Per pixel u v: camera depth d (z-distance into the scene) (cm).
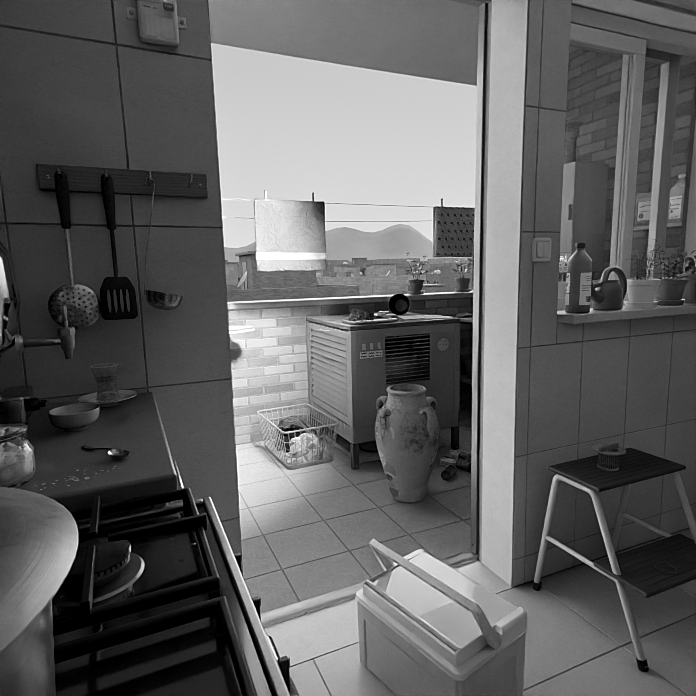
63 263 116.9
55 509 31.9
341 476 296.2
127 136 119.1
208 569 53.1
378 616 144.4
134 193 119.6
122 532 58.6
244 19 305.4
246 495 274.0
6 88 108.8
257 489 281.2
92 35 114.0
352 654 159.2
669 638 164.2
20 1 108.1
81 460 80.9
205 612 47.3
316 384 355.4
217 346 133.7
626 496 195.4
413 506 256.6
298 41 334.9
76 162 115.6
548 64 166.9
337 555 214.0
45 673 26.8
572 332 186.8
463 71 391.8
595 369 194.3
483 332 193.2
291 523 242.1
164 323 127.5
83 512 67.3
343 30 321.3
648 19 193.4
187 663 44.8
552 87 168.7
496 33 174.8
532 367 180.9
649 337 204.7
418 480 255.0
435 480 287.6
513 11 167.1
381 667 147.5
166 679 43.2
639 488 213.9
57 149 113.8
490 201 183.8
